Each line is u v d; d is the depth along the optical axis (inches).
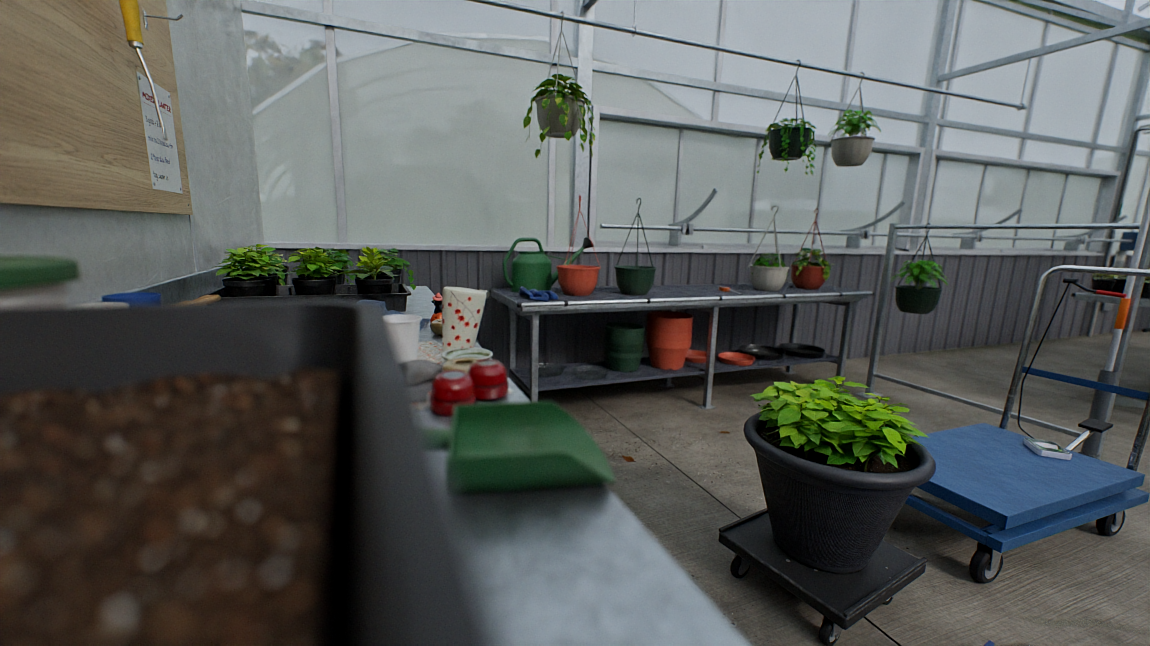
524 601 13.80
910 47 163.46
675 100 134.64
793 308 154.25
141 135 47.85
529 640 12.50
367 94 106.58
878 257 174.42
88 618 5.83
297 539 7.44
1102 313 239.58
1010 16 178.68
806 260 141.38
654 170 139.30
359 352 10.99
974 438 81.27
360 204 109.93
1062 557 69.20
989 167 194.47
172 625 5.50
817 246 167.56
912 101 168.35
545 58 117.58
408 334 34.61
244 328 15.17
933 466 51.51
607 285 135.26
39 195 32.84
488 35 113.62
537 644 12.39
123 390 13.36
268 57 98.95
